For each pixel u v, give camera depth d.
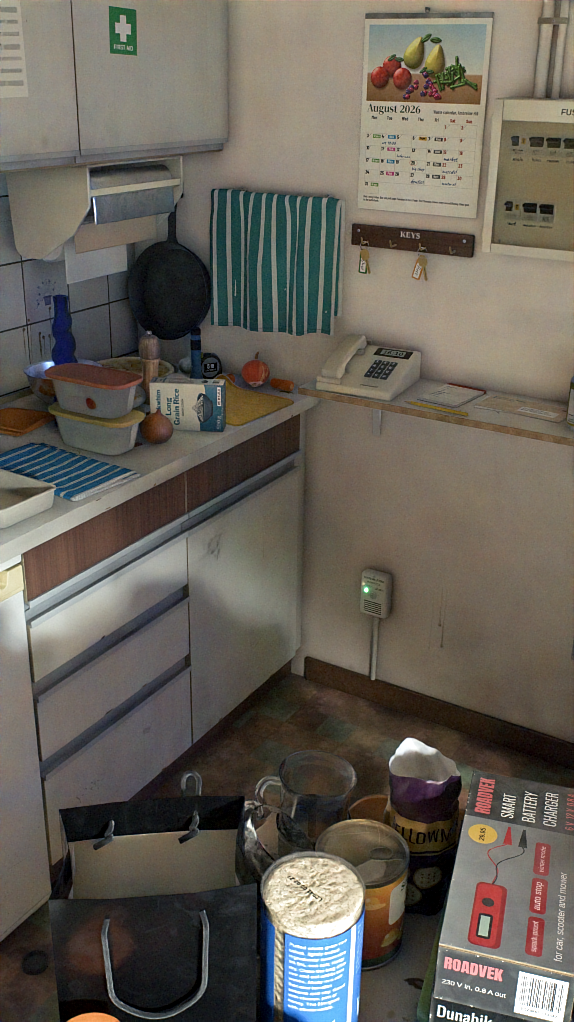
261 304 2.618
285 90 2.472
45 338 2.639
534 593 2.569
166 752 2.468
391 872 1.069
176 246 2.756
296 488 2.745
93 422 2.188
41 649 1.991
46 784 2.096
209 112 2.499
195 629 2.461
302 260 2.513
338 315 2.558
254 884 0.886
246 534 2.571
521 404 2.339
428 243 2.396
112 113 2.213
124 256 2.575
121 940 0.887
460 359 2.466
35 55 1.996
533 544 2.526
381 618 2.840
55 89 2.059
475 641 2.706
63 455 2.198
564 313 2.300
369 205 2.450
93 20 2.107
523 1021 0.916
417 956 1.113
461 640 2.727
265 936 0.960
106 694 2.207
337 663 2.974
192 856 1.013
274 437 2.586
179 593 2.394
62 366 2.265
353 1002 0.986
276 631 2.825
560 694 2.625
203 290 2.760
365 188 2.441
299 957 0.936
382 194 2.423
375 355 2.489
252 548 2.612
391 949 1.099
